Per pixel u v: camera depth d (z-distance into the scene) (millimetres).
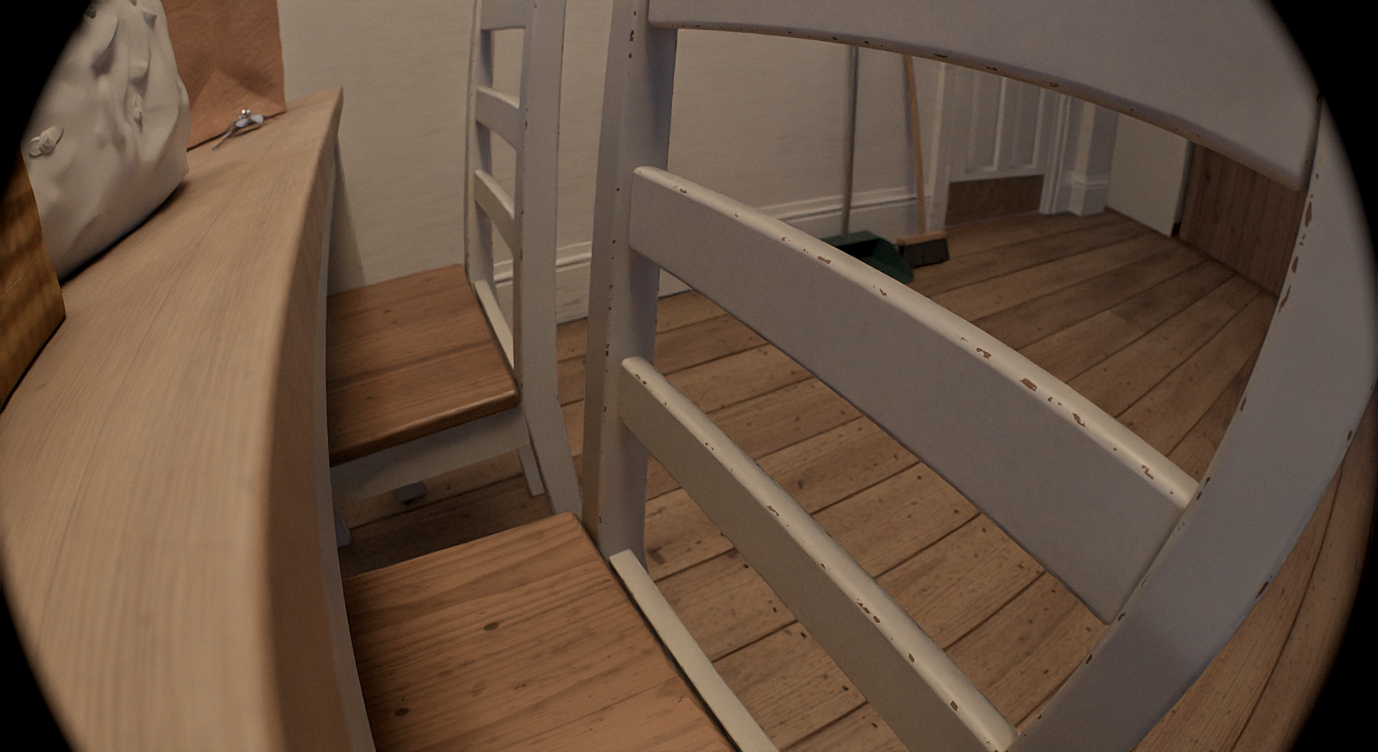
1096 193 2575
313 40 1037
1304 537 876
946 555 1005
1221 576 101
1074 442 147
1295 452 83
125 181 201
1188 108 96
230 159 347
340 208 812
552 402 656
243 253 162
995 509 175
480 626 395
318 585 91
